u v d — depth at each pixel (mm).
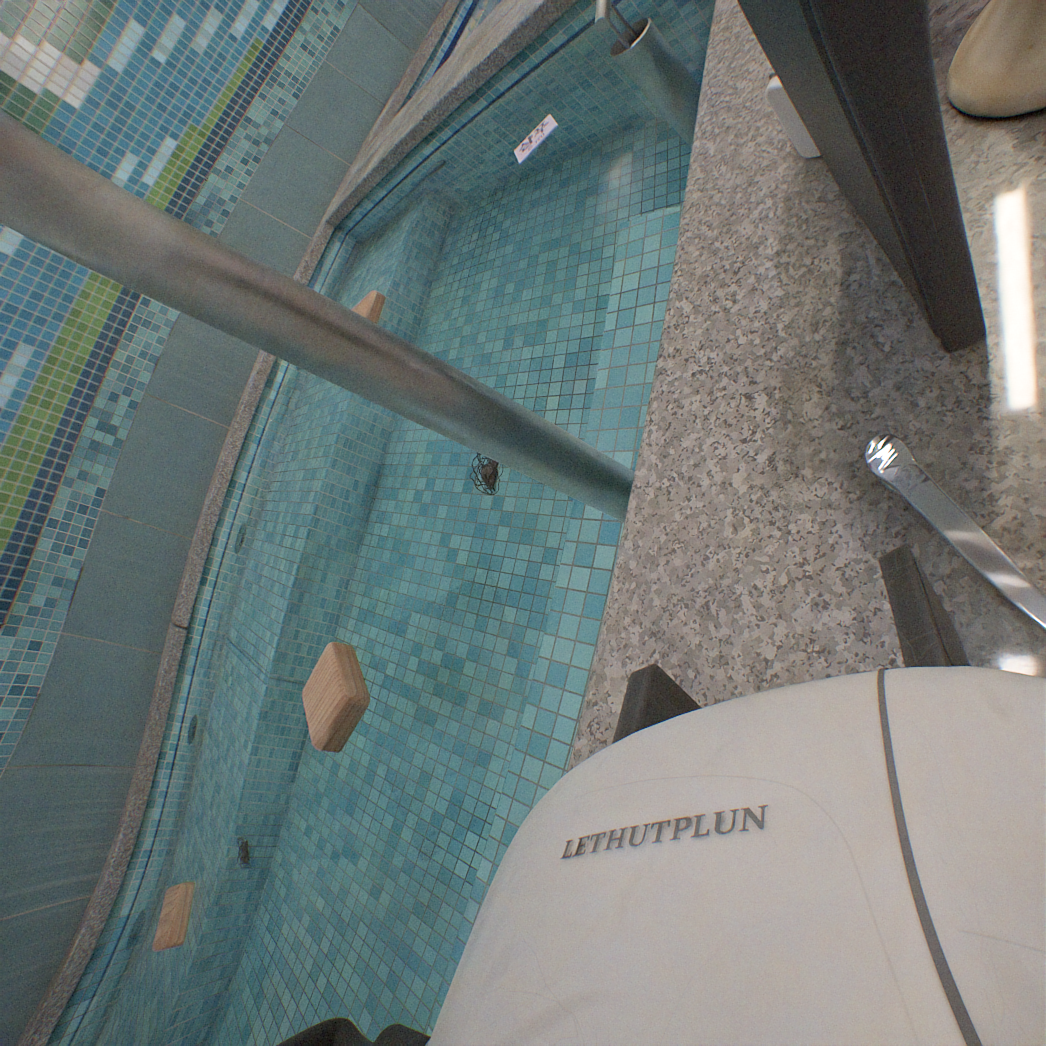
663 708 80
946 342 154
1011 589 117
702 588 207
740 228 250
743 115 274
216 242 211
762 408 212
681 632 207
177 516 1206
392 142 1092
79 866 1024
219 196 1237
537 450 336
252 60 1266
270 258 1348
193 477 1234
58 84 1010
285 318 232
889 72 87
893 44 83
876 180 115
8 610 954
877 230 166
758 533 197
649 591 225
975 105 170
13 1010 978
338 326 249
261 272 224
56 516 1015
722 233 258
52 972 1005
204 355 1244
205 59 1189
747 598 192
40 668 987
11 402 959
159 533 1174
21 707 965
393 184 1207
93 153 1044
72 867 1016
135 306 1118
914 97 91
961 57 175
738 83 286
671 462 238
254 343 237
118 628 1099
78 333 1037
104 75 1058
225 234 1258
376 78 1527
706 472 223
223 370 1280
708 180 278
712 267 256
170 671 1121
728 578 200
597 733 219
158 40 1124
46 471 1001
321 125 1416
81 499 1051
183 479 1217
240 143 1262
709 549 210
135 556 1133
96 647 1063
